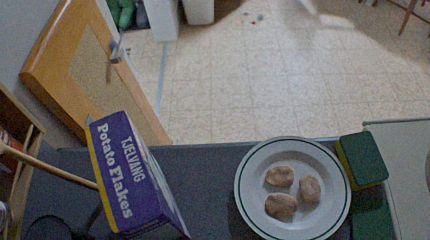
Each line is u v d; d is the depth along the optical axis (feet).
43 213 1.317
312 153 1.482
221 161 1.538
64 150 1.612
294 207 1.312
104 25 2.151
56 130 1.648
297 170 1.464
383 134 1.577
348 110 5.229
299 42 6.374
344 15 6.975
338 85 5.593
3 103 1.004
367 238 1.217
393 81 5.608
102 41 2.110
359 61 5.973
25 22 1.302
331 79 5.692
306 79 5.715
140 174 0.838
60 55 1.532
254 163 1.466
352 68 5.855
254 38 6.502
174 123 5.244
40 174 1.344
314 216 1.313
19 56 1.273
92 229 1.335
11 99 0.993
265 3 7.334
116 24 6.883
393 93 5.420
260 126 5.121
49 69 1.419
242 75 5.846
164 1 5.630
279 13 7.049
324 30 6.612
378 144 1.541
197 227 1.337
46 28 1.442
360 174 1.338
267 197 1.364
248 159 1.472
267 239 1.228
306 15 6.979
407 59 5.992
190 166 1.529
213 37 6.583
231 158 1.546
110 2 6.798
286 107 5.335
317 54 6.129
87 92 1.850
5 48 1.148
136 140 0.915
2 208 0.897
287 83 5.673
